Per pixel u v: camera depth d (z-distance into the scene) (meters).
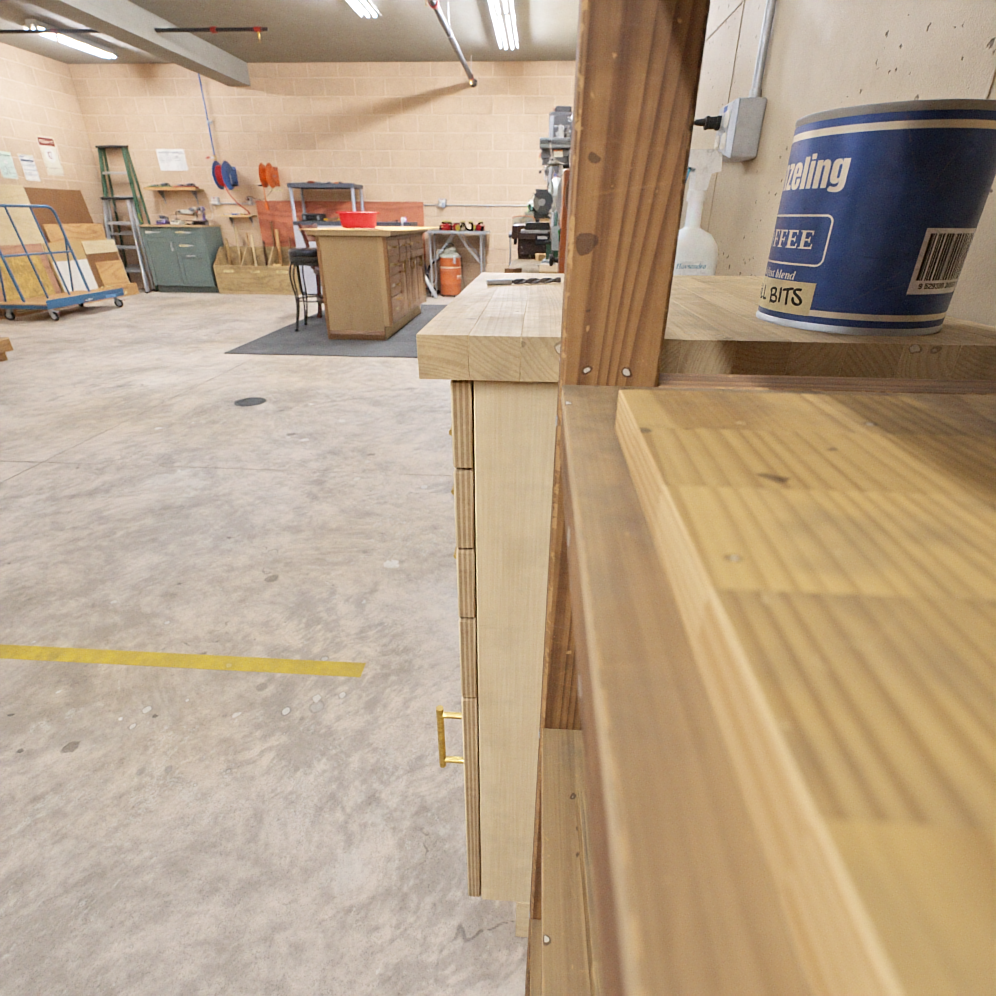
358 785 1.134
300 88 7.363
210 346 4.893
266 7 5.323
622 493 0.221
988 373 0.448
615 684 0.130
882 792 0.083
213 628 1.561
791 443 0.212
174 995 0.827
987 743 0.091
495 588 0.588
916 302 0.459
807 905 0.080
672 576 0.161
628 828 0.100
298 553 1.910
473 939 0.894
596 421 0.299
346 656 1.466
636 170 0.308
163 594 1.699
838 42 0.833
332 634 1.542
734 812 0.103
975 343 0.445
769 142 1.074
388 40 6.294
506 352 0.465
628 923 0.088
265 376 3.998
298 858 1.005
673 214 0.317
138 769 1.163
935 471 0.189
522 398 0.492
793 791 0.085
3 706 1.309
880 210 0.435
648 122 0.298
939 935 0.067
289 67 7.267
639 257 0.328
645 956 0.082
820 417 0.240
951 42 0.600
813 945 0.078
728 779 0.109
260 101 7.457
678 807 0.103
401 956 0.873
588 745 0.157
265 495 2.303
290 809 1.087
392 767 1.172
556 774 0.467
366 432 2.981
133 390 3.657
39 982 0.840
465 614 0.608
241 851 1.015
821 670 0.105
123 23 5.132
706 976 0.080
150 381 3.856
